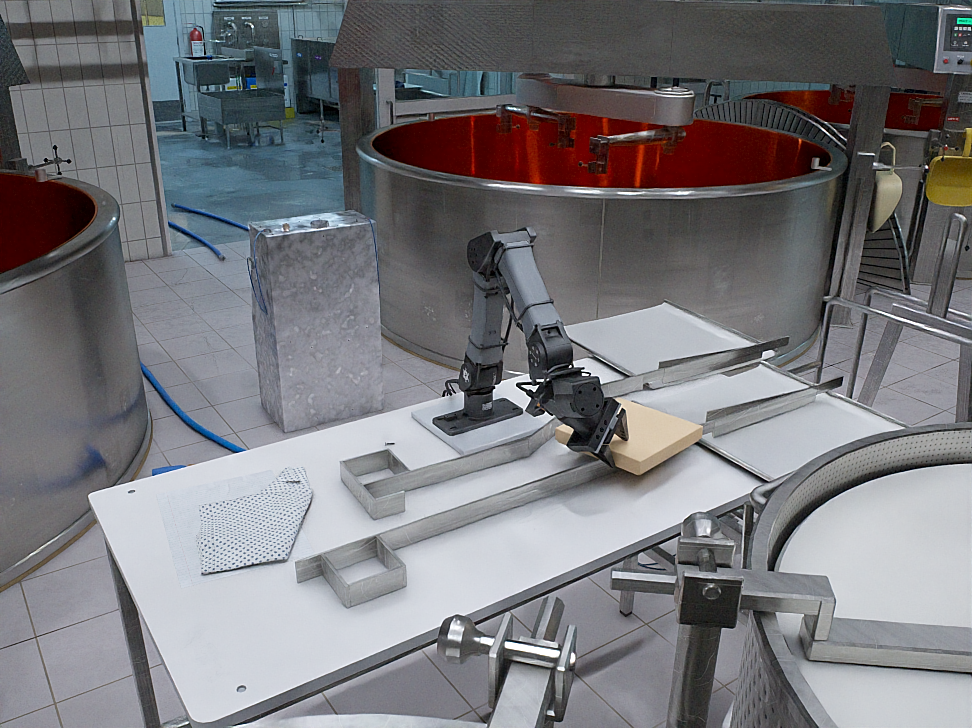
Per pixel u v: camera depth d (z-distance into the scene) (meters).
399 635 1.230
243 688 1.135
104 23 5.218
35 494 2.689
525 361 4.003
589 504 1.549
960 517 0.766
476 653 0.522
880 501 0.790
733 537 2.587
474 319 1.695
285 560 1.388
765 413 1.840
